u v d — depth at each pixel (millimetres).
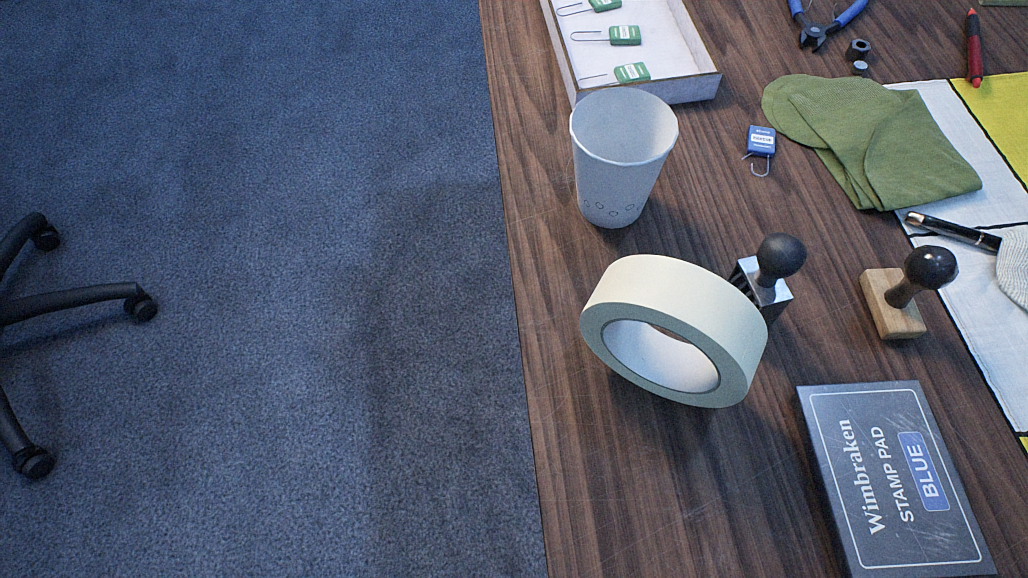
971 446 392
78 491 1114
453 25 1825
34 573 1042
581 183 453
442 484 1115
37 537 1073
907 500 357
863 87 556
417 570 1040
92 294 1206
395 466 1133
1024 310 442
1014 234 454
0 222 1445
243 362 1247
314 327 1289
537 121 551
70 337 1281
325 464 1136
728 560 357
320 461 1139
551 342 433
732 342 321
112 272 1367
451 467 1131
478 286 1339
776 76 580
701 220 490
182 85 1694
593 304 354
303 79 1703
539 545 1059
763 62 591
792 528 366
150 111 1641
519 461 1136
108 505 1100
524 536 1067
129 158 1550
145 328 1291
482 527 1075
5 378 1233
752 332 333
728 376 339
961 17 625
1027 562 355
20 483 1122
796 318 442
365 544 1062
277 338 1276
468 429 1169
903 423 382
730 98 564
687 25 590
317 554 1054
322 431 1169
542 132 543
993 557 357
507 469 1128
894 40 606
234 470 1132
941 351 427
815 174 514
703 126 545
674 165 521
